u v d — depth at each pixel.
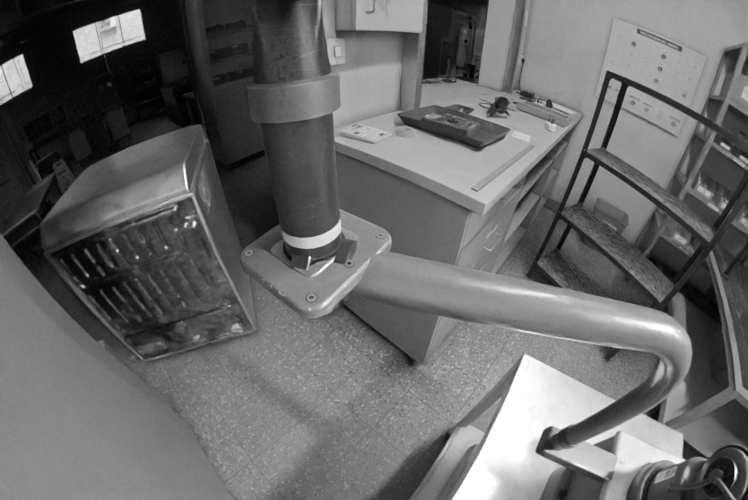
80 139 3.390
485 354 1.390
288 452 1.022
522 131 1.065
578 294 0.122
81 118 4.172
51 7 1.449
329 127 0.095
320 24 0.066
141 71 4.965
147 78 5.222
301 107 0.080
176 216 0.845
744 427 0.598
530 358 0.562
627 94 1.366
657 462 0.213
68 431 0.297
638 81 1.247
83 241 0.696
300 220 0.114
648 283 1.033
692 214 0.816
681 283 0.821
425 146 0.837
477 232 0.827
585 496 0.257
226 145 2.599
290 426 1.108
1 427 0.139
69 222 0.633
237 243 1.542
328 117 0.092
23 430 0.182
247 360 1.325
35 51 2.294
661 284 1.028
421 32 0.860
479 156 0.809
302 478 0.946
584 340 0.120
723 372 0.800
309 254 0.127
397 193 0.808
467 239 0.778
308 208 0.110
